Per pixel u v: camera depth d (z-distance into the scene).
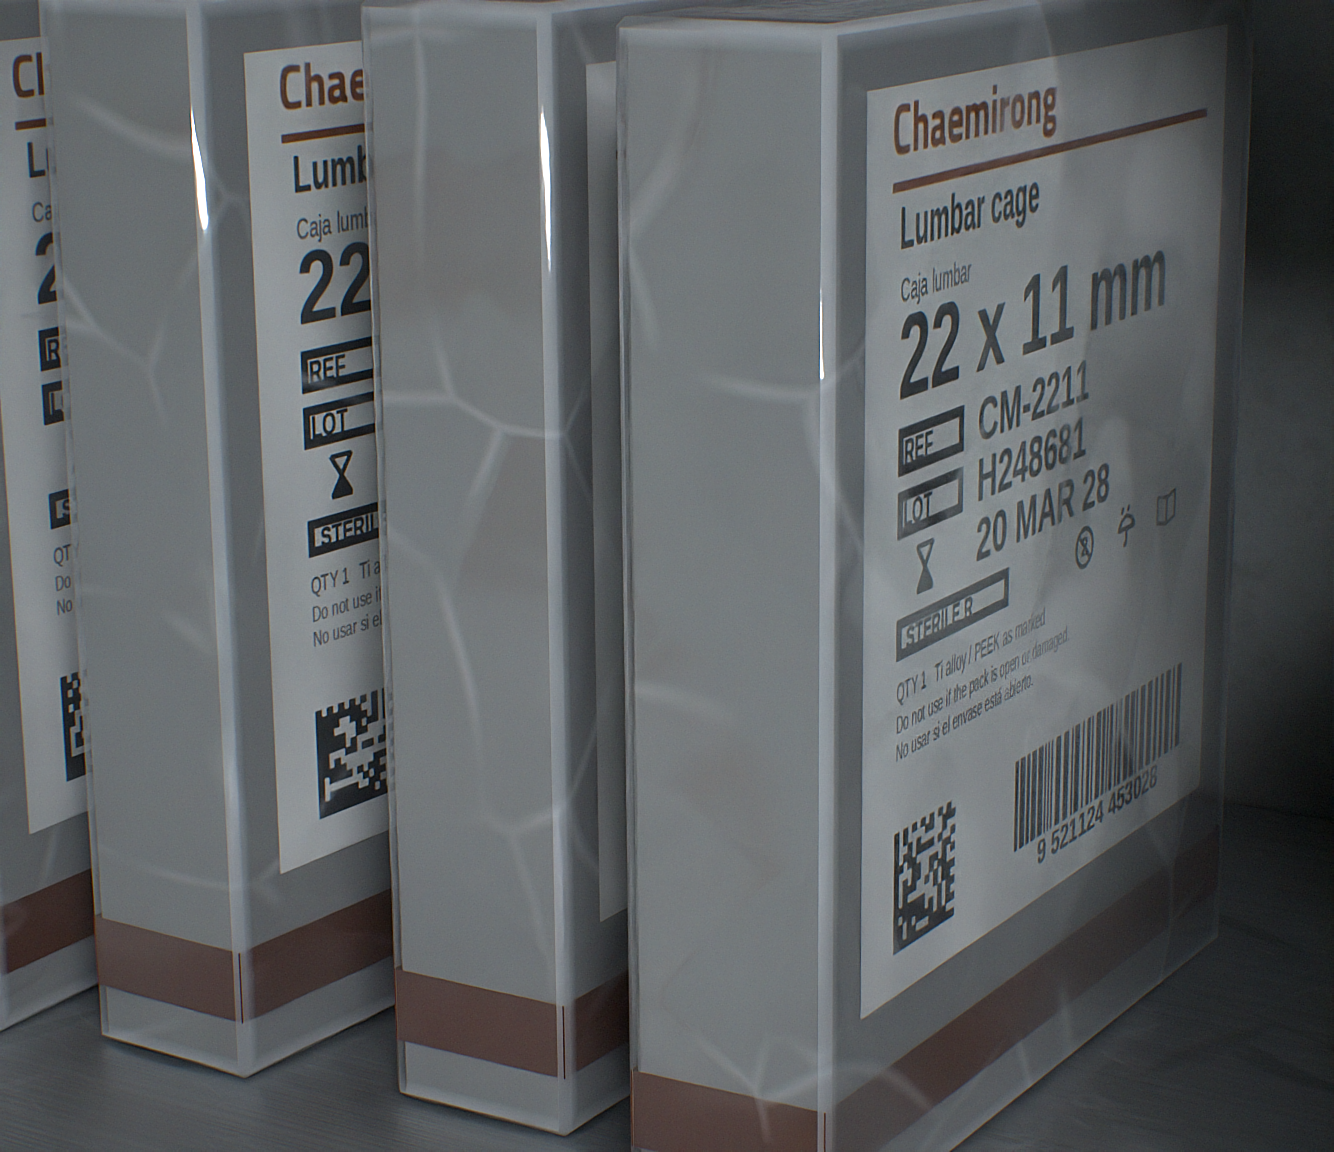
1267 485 0.709
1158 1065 0.581
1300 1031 0.597
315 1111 0.564
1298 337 0.697
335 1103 0.567
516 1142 0.551
